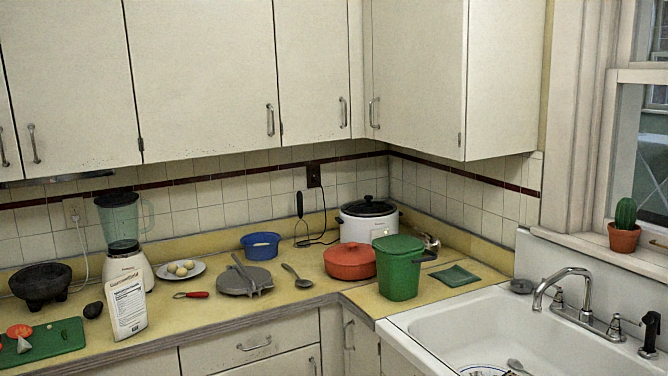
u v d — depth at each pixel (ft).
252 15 6.121
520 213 6.274
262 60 6.286
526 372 5.614
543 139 5.842
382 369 5.756
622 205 5.103
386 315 5.710
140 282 5.518
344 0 6.599
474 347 6.038
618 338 5.031
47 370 4.979
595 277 5.398
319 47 6.579
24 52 5.190
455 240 7.375
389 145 8.596
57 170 5.539
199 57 5.951
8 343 5.365
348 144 8.272
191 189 7.296
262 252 7.239
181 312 5.943
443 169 7.444
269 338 6.034
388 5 6.198
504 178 6.427
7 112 5.230
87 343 5.380
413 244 5.962
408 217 8.340
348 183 8.418
